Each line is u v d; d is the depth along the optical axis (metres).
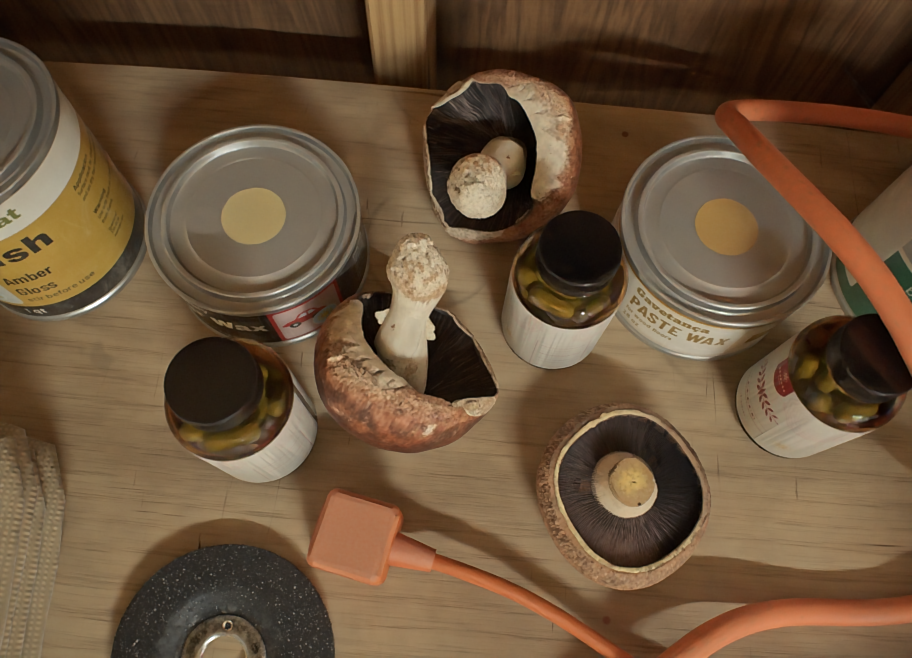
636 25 0.546
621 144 0.480
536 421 0.414
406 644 0.372
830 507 0.403
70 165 0.350
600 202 0.465
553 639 0.375
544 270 0.335
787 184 0.351
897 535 0.398
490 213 0.381
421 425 0.338
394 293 0.356
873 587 0.388
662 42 0.560
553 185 0.396
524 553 0.389
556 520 0.367
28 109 0.335
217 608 0.369
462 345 0.405
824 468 0.410
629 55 0.577
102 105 0.478
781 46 0.551
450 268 0.445
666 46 0.564
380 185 0.464
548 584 0.384
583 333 0.363
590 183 0.469
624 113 0.489
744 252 0.389
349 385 0.331
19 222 0.337
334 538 0.354
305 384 0.417
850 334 0.325
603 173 0.472
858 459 0.413
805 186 0.345
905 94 0.549
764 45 0.552
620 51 0.574
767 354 0.433
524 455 0.407
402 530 0.391
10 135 0.329
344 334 0.348
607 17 0.541
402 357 0.360
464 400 0.349
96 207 0.380
